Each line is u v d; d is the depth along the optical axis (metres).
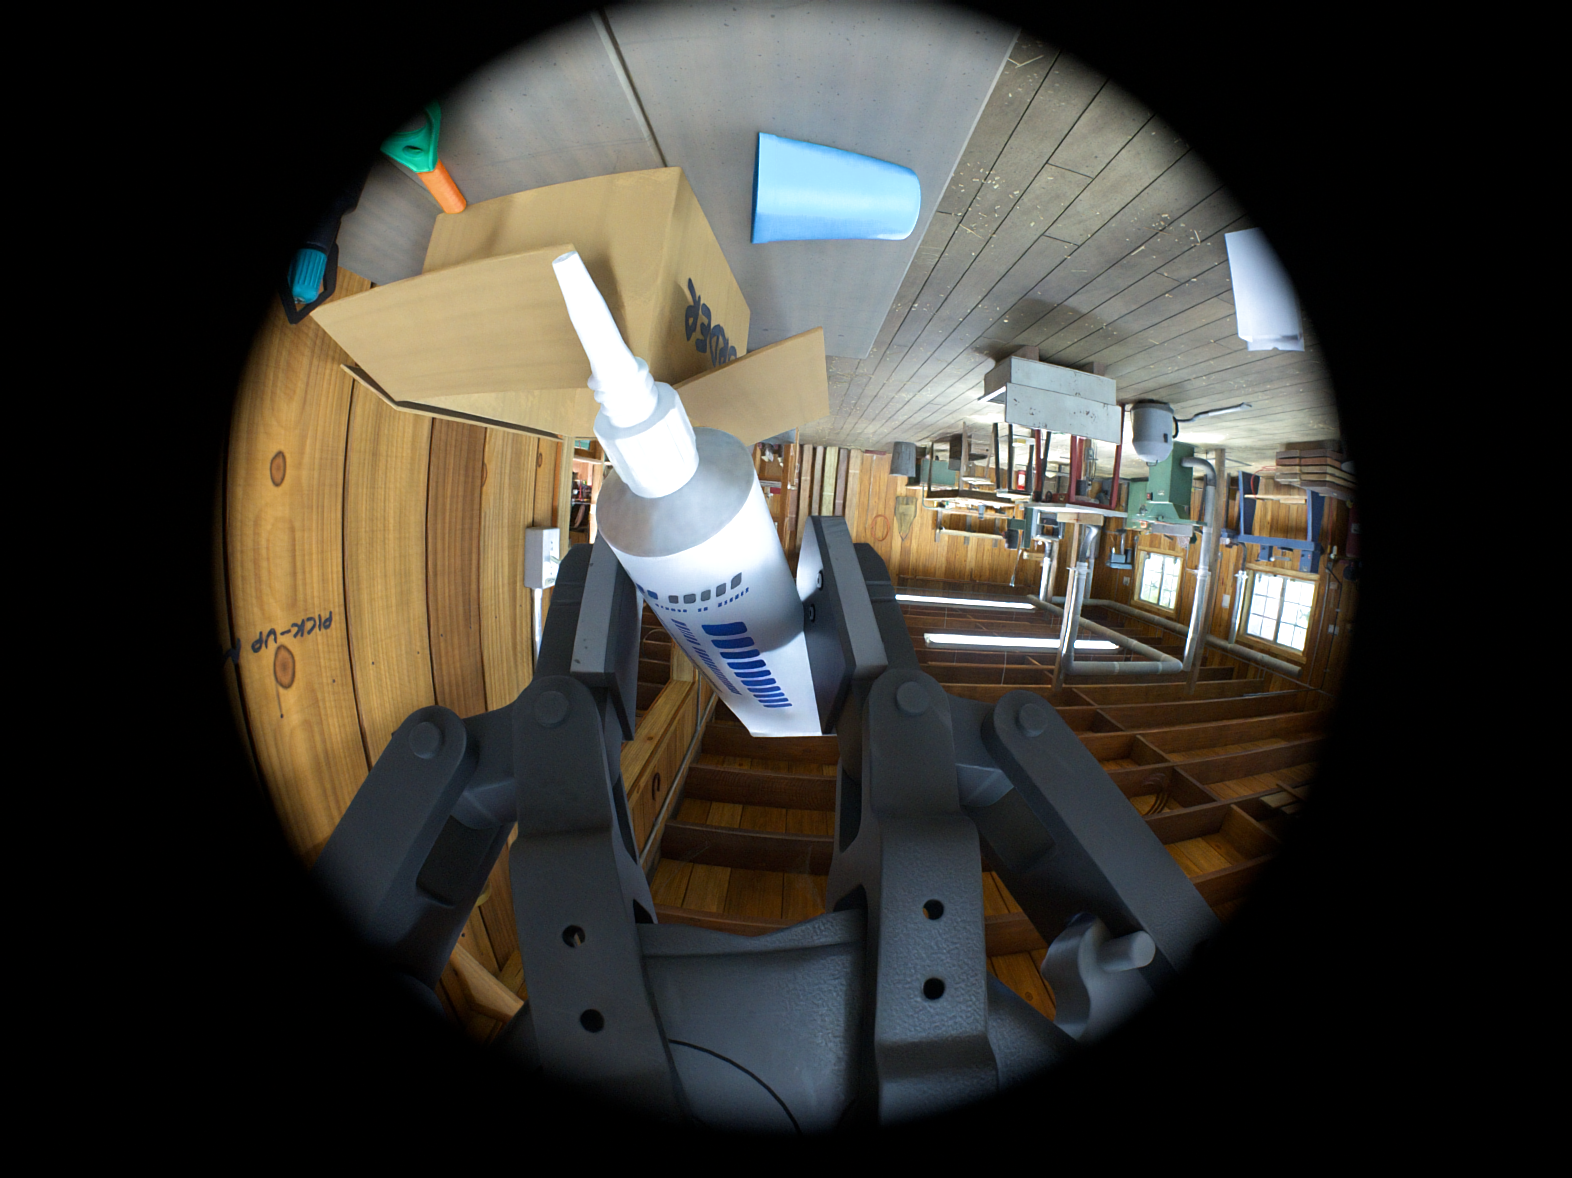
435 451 0.603
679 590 0.076
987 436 5.880
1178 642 6.523
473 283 0.201
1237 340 1.722
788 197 0.240
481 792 0.057
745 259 0.427
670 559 0.069
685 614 0.083
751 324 0.618
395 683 0.538
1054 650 5.151
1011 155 1.064
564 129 0.221
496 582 0.810
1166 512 4.398
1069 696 4.604
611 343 0.053
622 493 0.072
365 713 0.474
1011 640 5.338
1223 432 3.369
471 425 0.684
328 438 0.398
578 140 0.235
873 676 0.078
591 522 5.936
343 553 0.446
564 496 1.035
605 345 0.052
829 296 0.505
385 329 0.227
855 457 9.217
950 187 1.299
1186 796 2.561
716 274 0.404
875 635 0.079
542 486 0.958
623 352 0.055
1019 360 2.662
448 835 0.062
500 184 0.271
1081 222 1.301
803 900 2.040
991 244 1.616
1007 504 5.792
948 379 3.727
